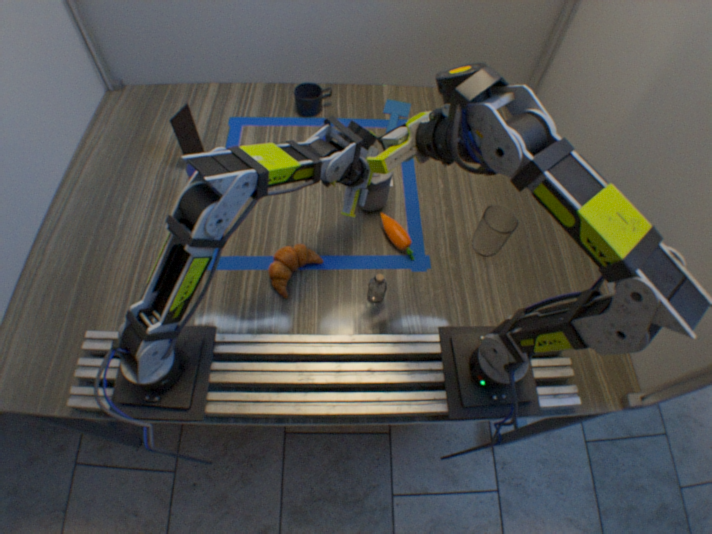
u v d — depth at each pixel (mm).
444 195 1071
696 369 675
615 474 1442
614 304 411
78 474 1351
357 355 809
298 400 746
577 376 833
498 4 1063
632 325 403
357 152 721
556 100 1179
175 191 1035
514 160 427
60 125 1023
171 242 590
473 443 1494
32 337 812
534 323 573
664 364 758
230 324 857
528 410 748
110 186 1035
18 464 1343
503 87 463
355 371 786
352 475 1419
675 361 729
